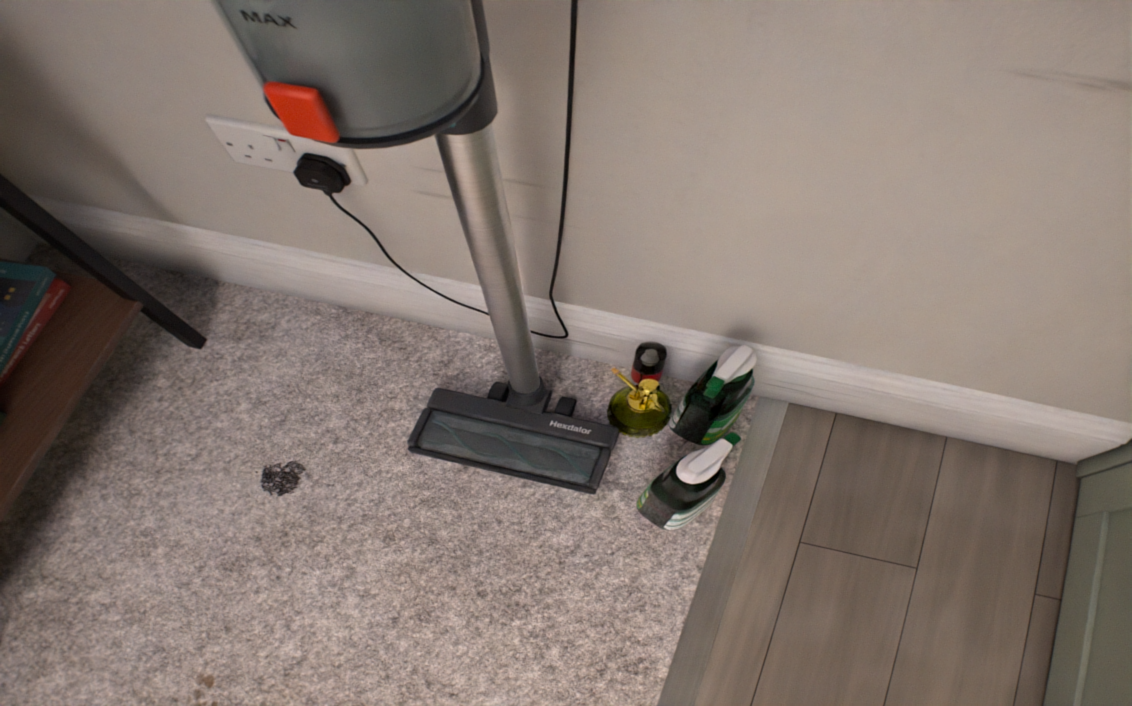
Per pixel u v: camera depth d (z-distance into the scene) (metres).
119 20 0.687
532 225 0.887
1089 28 0.465
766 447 1.168
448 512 1.132
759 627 1.066
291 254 1.127
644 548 1.112
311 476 1.153
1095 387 0.937
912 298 0.841
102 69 0.774
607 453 1.118
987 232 0.694
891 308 0.873
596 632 1.066
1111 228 0.645
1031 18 0.469
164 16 0.668
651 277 0.943
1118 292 0.732
